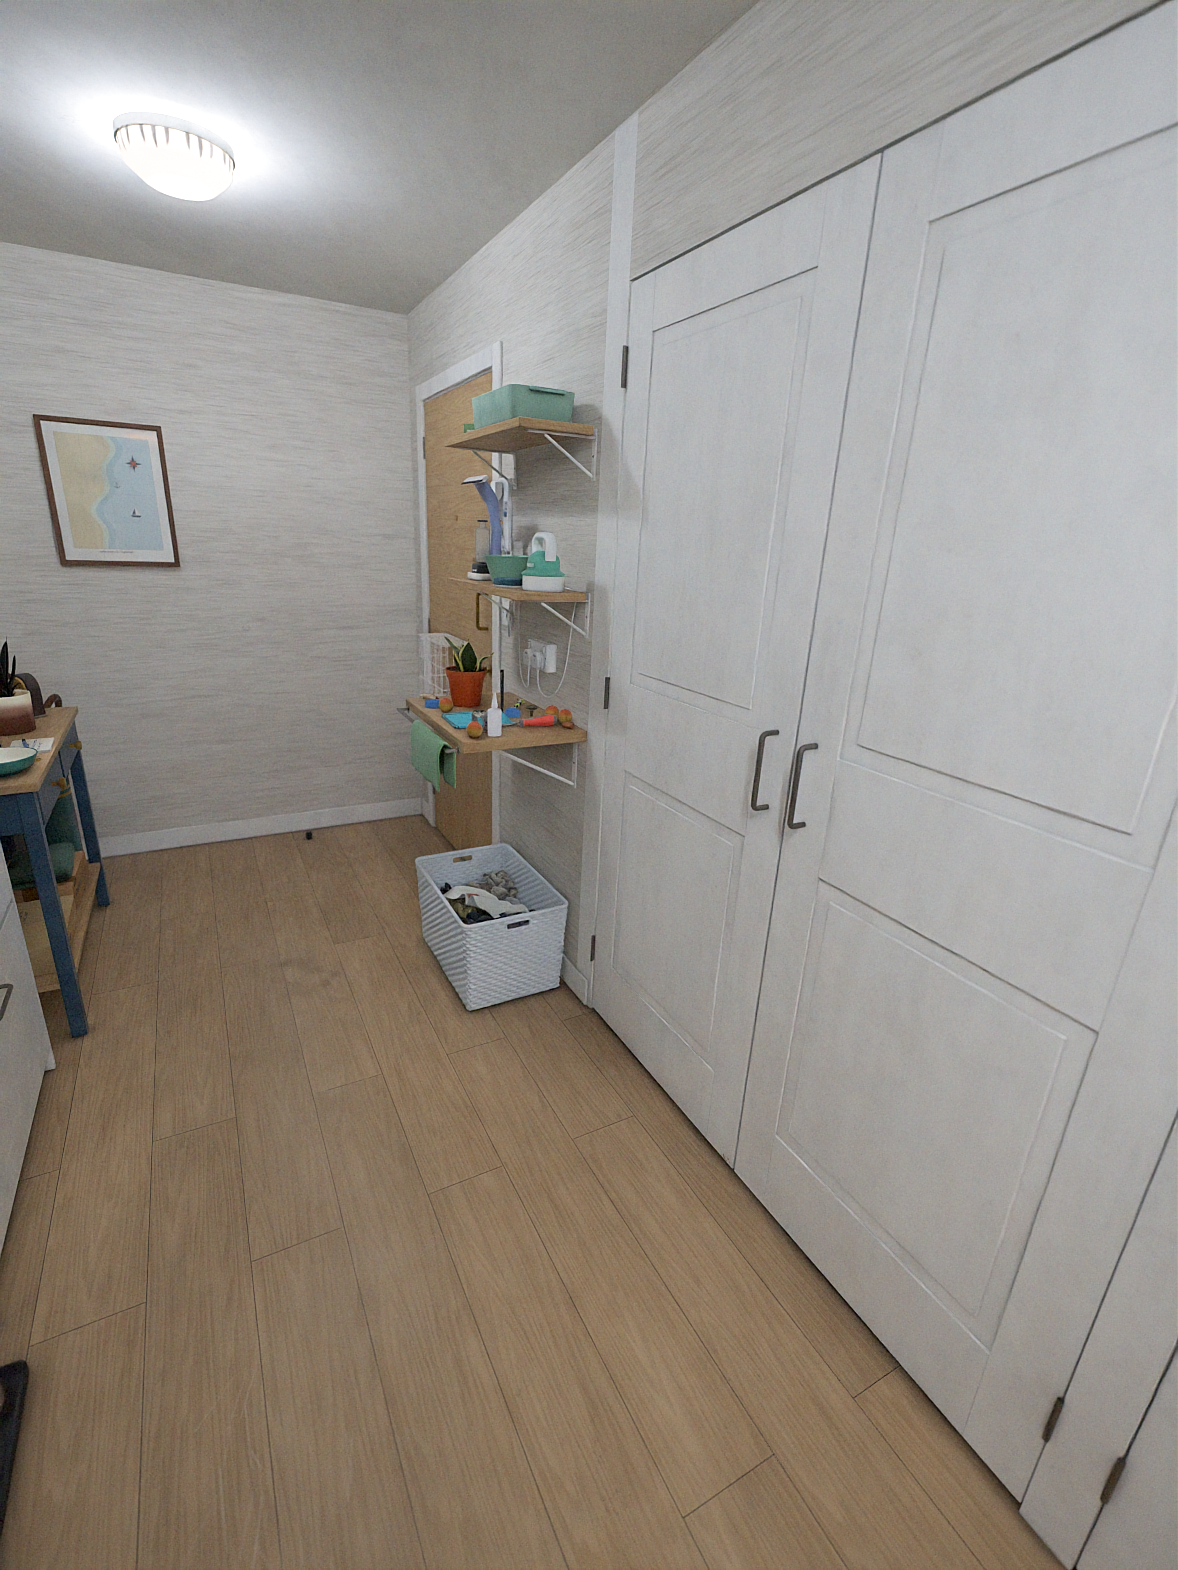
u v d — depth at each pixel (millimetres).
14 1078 1656
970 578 1054
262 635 3310
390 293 2898
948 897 1150
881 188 1103
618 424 1809
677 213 1517
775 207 1299
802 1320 1443
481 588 2138
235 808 3493
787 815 1450
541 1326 1412
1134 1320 973
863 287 1158
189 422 2936
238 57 1473
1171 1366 942
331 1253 1536
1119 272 849
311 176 1960
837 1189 1461
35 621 2905
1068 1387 1078
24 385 2671
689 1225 1634
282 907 2920
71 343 2695
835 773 1326
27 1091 1739
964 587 1064
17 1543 1083
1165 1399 954
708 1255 1567
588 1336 1398
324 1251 1540
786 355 1309
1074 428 910
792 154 1237
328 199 2093
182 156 1743
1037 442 951
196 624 3173
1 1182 1486
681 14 1300
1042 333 930
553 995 2434
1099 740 929
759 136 1297
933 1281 1275
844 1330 1428
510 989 2376
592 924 2283
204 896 2980
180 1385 1290
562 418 1909
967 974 1142
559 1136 1862
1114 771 918
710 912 1724
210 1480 1163
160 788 3311
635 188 1633
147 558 3001
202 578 3129
